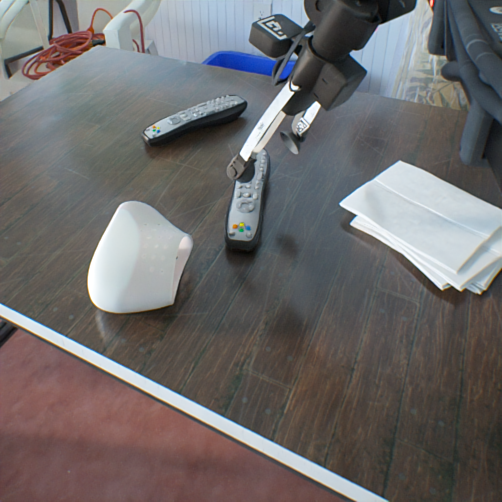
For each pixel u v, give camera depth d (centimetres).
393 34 175.9
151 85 112.7
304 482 109.1
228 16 203.8
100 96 109.3
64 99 108.9
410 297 60.7
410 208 70.7
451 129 91.7
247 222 69.0
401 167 78.5
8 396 128.8
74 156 90.0
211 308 60.7
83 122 100.1
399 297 60.8
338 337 56.6
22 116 103.3
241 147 89.9
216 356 55.3
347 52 51.5
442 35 29.7
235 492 108.1
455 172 80.9
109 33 161.8
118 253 59.4
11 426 122.3
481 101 18.4
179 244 61.3
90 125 99.0
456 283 59.7
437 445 46.5
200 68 119.1
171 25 219.5
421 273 63.7
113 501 107.8
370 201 71.9
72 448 117.3
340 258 66.5
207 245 69.7
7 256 69.7
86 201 79.1
